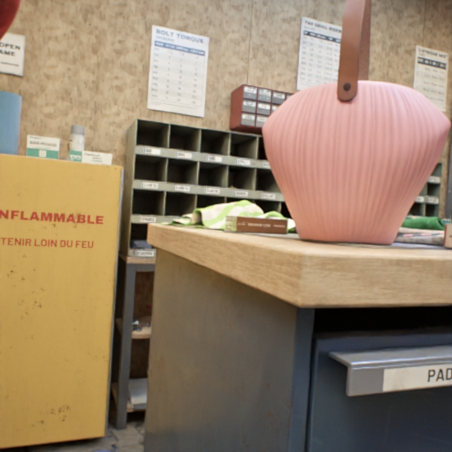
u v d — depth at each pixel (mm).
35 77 1996
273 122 424
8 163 1552
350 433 344
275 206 2197
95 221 1668
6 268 1561
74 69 2056
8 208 1557
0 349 1563
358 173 374
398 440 363
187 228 639
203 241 499
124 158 2155
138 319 2127
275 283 328
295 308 328
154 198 2155
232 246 414
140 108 2176
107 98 2116
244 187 2214
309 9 2508
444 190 2934
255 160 2090
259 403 375
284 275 316
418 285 332
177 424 610
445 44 2893
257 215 785
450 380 343
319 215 399
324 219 399
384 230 402
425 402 372
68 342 1647
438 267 339
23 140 1987
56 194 1614
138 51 2162
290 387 328
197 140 2024
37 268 1599
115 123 2134
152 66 2181
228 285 459
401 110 373
